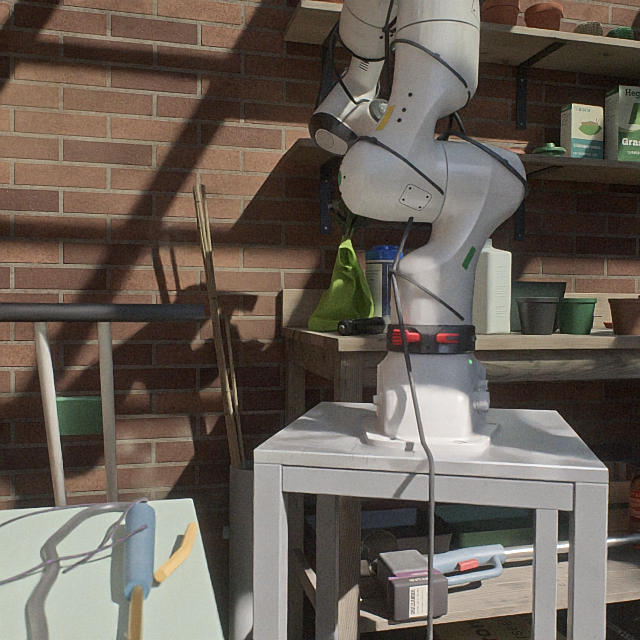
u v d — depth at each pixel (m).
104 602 0.481
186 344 1.716
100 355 0.918
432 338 0.840
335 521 1.109
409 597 1.297
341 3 1.628
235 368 1.749
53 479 1.047
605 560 0.694
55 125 1.626
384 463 0.738
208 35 1.711
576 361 1.390
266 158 1.756
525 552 1.527
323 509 1.112
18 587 0.505
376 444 0.789
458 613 1.342
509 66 1.925
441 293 0.858
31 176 1.615
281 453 0.762
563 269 1.985
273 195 1.763
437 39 0.842
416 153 0.847
